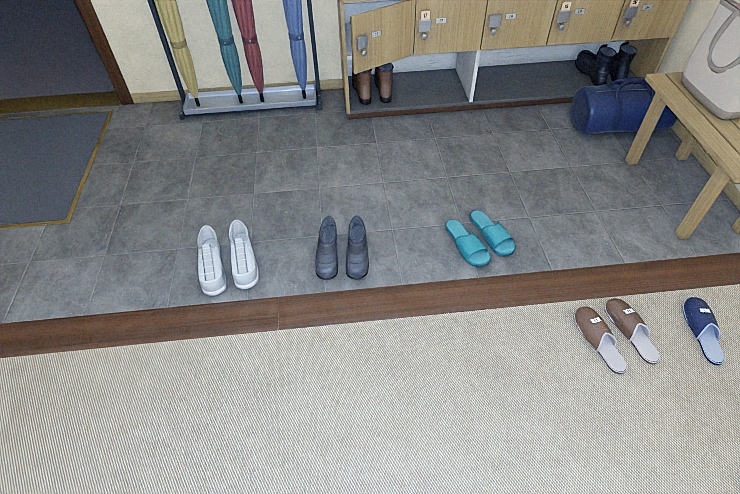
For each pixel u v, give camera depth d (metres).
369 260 2.048
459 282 1.963
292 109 2.756
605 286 1.939
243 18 2.377
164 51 2.621
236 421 1.619
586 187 2.312
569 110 2.710
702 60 1.984
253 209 2.252
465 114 2.701
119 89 2.739
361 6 2.547
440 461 1.528
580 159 2.443
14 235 2.170
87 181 2.393
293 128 2.643
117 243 2.131
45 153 2.529
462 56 2.690
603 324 1.769
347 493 1.473
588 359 1.743
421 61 2.810
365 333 1.825
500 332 1.819
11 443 1.584
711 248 2.062
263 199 2.293
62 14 3.566
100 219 2.226
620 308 1.821
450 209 2.233
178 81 2.674
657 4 2.330
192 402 1.663
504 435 1.576
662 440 1.559
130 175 2.417
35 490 1.492
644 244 2.082
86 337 1.826
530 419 1.608
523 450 1.545
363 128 2.633
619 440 1.561
